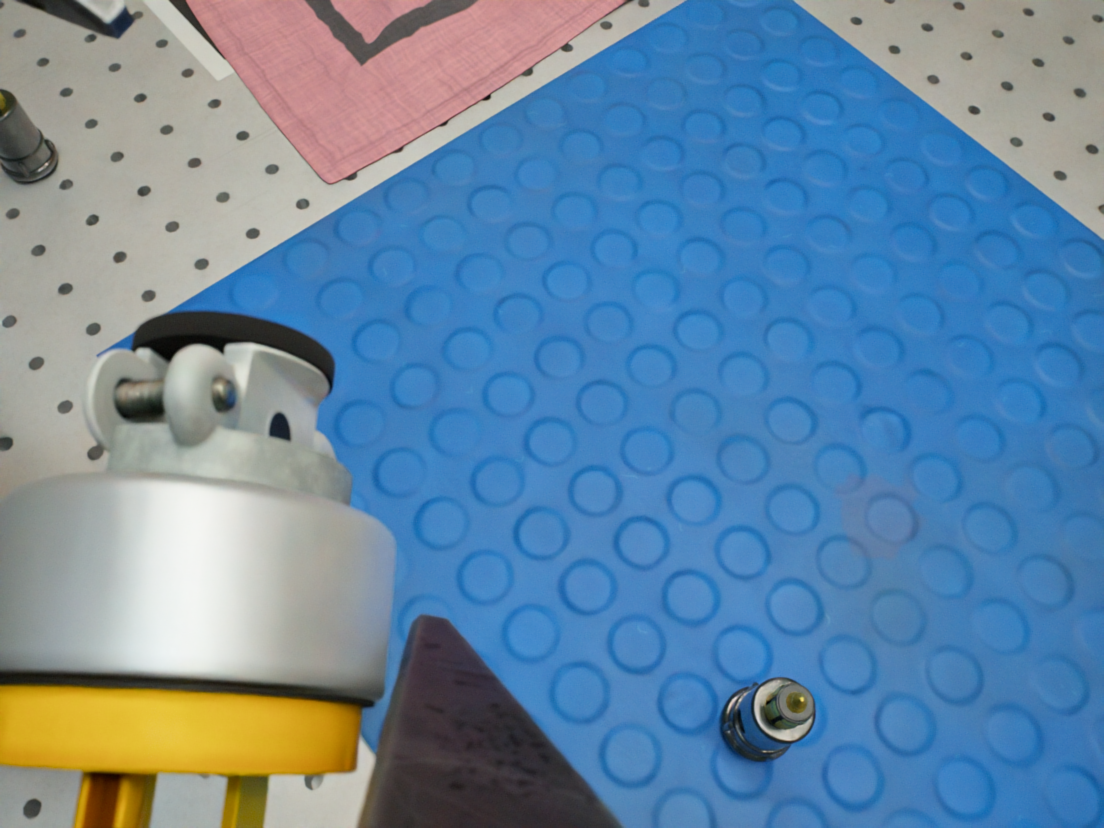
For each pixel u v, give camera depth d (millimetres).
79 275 386
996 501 345
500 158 412
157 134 420
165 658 74
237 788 87
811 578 331
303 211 402
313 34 447
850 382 366
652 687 313
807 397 362
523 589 327
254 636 77
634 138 419
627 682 314
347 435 352
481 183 406
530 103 427
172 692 75
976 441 355
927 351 373
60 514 78
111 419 87
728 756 304
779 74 438
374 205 399
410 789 69
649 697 312
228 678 75
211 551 78
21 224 397
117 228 397
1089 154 425
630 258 390
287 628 79
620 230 396
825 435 355
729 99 430
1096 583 332
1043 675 317
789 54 444
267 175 411
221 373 88
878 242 396
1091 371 370
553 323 375
